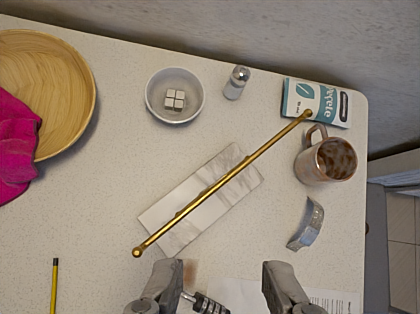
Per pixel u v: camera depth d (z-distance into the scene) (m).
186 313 0.496
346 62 0.575
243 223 0.541
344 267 0.556
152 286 0.110
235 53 0.599
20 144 0.469
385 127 0.857
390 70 0.581
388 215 1.417
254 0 0.452
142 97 0.556
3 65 0.501
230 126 0.573
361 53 0.542
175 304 0.112
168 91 0.536
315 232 0.503
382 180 1.108
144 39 0.594
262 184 0.561
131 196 0.519
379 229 0.869
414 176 0.978
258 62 0.619
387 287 0.839
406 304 1.346
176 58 0.582
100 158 0.522
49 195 0.497
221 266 0.520
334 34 0.502
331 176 0.549
